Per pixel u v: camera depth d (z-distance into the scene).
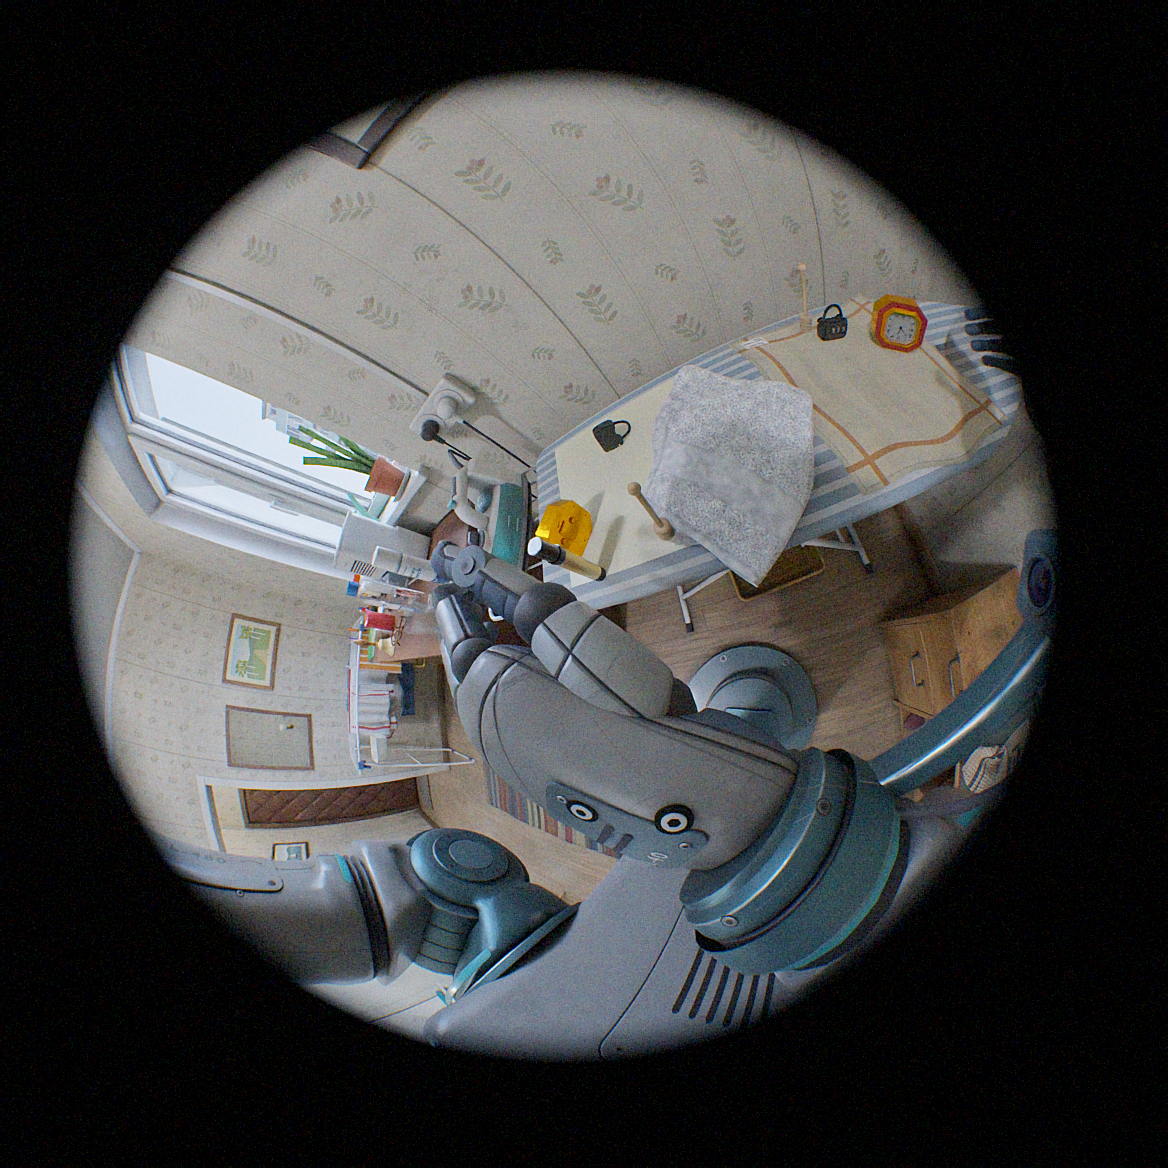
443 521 0.745
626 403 0.374
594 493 0.366
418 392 0.375
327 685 1.296
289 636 1.174
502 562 0.087
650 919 0.052
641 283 0.243
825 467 0.170
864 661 0.487
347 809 1.383
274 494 0.572
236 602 0.883
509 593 0.077
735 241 0.143
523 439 0.548
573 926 0.052
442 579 0.569
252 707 0.773
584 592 0.333
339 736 1.209
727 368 0.263
